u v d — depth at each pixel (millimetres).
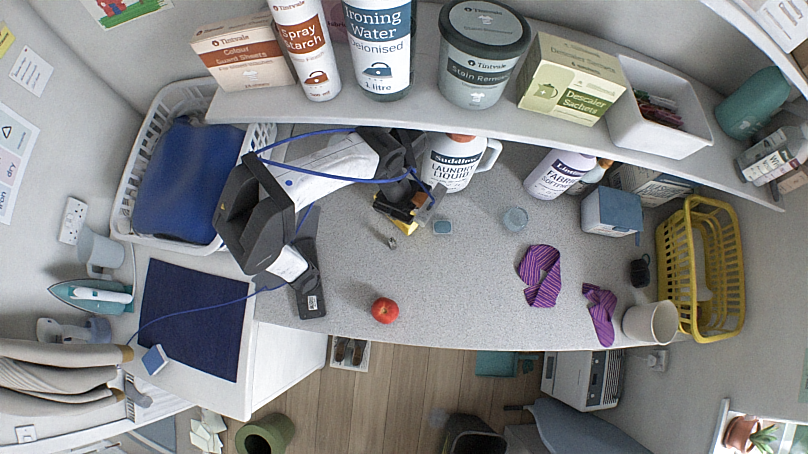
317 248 768
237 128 760
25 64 310
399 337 707
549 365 1347
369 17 265
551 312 713
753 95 293
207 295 732
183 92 778
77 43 454
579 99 356
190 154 684
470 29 297
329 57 350
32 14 257
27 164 413
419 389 1474
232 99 427
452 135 543
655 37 409
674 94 381
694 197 594
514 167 821
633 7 369
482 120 405
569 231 769
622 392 1048
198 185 655
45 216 505
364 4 250
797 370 235
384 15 263
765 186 379
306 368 1189
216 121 427
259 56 362
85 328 608
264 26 310
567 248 757
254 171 331
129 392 775
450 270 749
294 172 364
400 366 1509
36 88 382
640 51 461
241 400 660
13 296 365
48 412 301
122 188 624
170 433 1347
